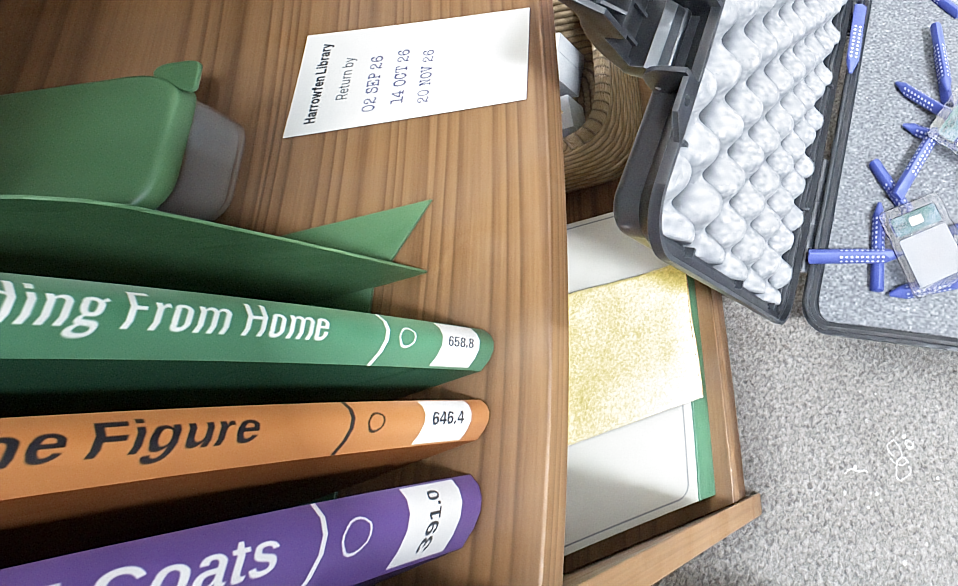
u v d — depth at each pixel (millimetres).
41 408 217
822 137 614
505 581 291
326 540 237
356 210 370
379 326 272
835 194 606
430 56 414
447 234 362
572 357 563
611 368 558
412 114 396
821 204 591
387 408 268
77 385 210
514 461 310
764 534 603
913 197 609
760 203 432
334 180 379
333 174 380
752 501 587
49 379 202
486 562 295
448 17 429
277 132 394
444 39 420
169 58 418
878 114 652
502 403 322
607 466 529
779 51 467
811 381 658
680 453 530
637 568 362
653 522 547
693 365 553
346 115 397
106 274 276
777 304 510
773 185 464
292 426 233
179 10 433
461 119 394
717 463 563
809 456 628
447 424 293
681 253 321
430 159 383
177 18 430
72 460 187
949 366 659
